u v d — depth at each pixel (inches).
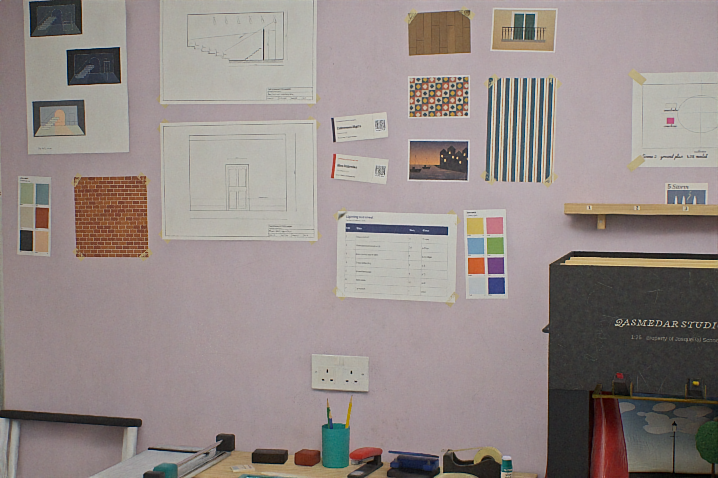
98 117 118.75
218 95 114.88
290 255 113.80
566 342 89.73
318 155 112.35
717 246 102.24
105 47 118.01
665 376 87.74
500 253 107.70
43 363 122.51
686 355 87.21
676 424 97.06
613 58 103.82
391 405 111.75
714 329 86.51
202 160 115.81
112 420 118.40
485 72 107.20
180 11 115.54
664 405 99.37
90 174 119.57
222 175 115.29
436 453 110.75
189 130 116.04
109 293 119.77
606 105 104.25
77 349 121.24
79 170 119.90
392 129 110.07
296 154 112.94
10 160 122.17
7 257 122.99
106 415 120.73
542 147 106.08
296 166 112.99
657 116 103.00
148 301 118.54
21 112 121.45
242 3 113.57
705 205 100.05
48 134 120.56
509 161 107.03
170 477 100.12
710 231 102.33
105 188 119.13
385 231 110.83
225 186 115.27
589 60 104.44
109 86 118.15
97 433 121.16
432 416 110.64
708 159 101.98
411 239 110.14
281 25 112.56
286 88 112.83
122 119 118.01
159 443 119.16
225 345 116.37
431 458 107.46
